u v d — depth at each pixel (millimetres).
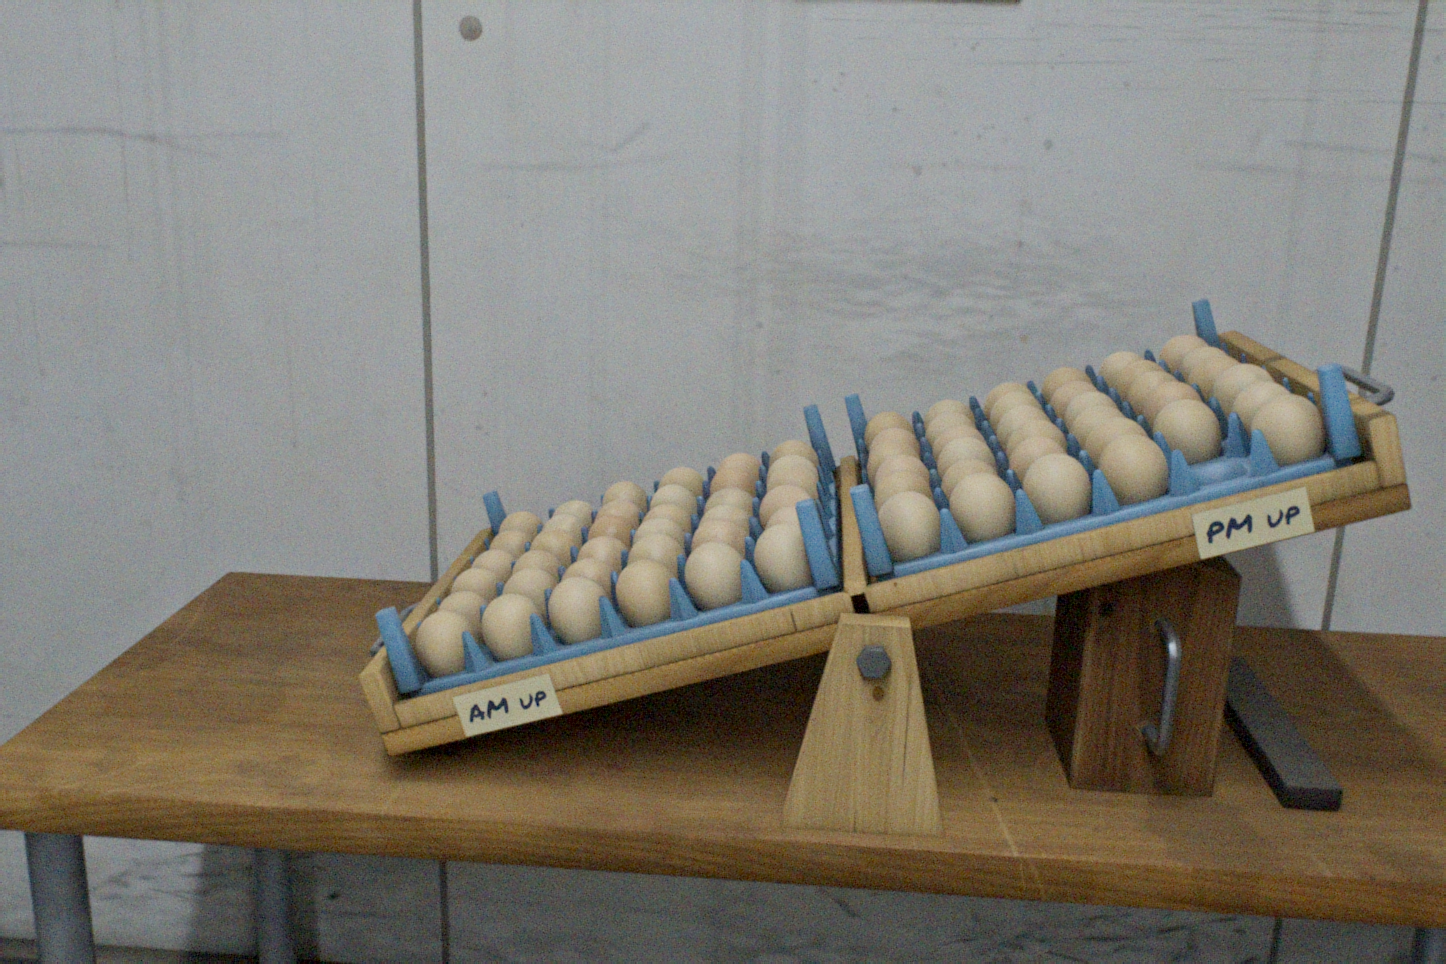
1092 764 957
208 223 1319
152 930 1541
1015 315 1279
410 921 1510
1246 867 870
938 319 1286
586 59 1249
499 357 1331
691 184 1271
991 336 1286
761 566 908
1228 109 1216
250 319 1341
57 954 990
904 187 1256
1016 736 1045
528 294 1312
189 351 1355
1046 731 1055
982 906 1447
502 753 994
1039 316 1278
